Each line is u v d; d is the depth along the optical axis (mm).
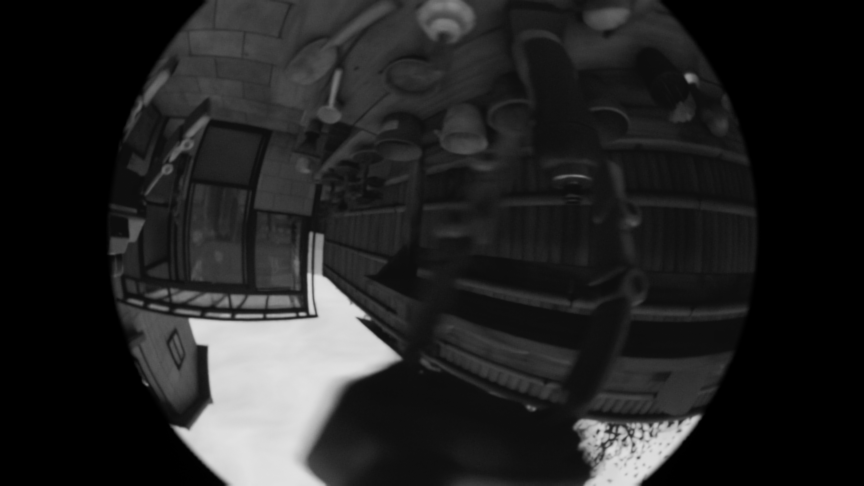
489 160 85
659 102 88
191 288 798
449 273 64
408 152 526
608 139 227
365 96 346
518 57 146
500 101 239
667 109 105
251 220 1487
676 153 184
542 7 80
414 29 172
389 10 114
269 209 1652
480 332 264
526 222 569
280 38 443
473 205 77
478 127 359
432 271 72
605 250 63
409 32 178
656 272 161
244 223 1424
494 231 646
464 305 358
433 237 854
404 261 586
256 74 643
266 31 325
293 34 125
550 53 113
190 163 1231
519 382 496
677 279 121
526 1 86
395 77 285
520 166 590
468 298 407
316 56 193
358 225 1418
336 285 1698
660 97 78
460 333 450
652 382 96
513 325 261
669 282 135
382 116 434
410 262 589
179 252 1325
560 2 66
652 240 275
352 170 877
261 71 641
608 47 95
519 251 579
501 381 538
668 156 211
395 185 1108
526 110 298
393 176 1050
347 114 413
